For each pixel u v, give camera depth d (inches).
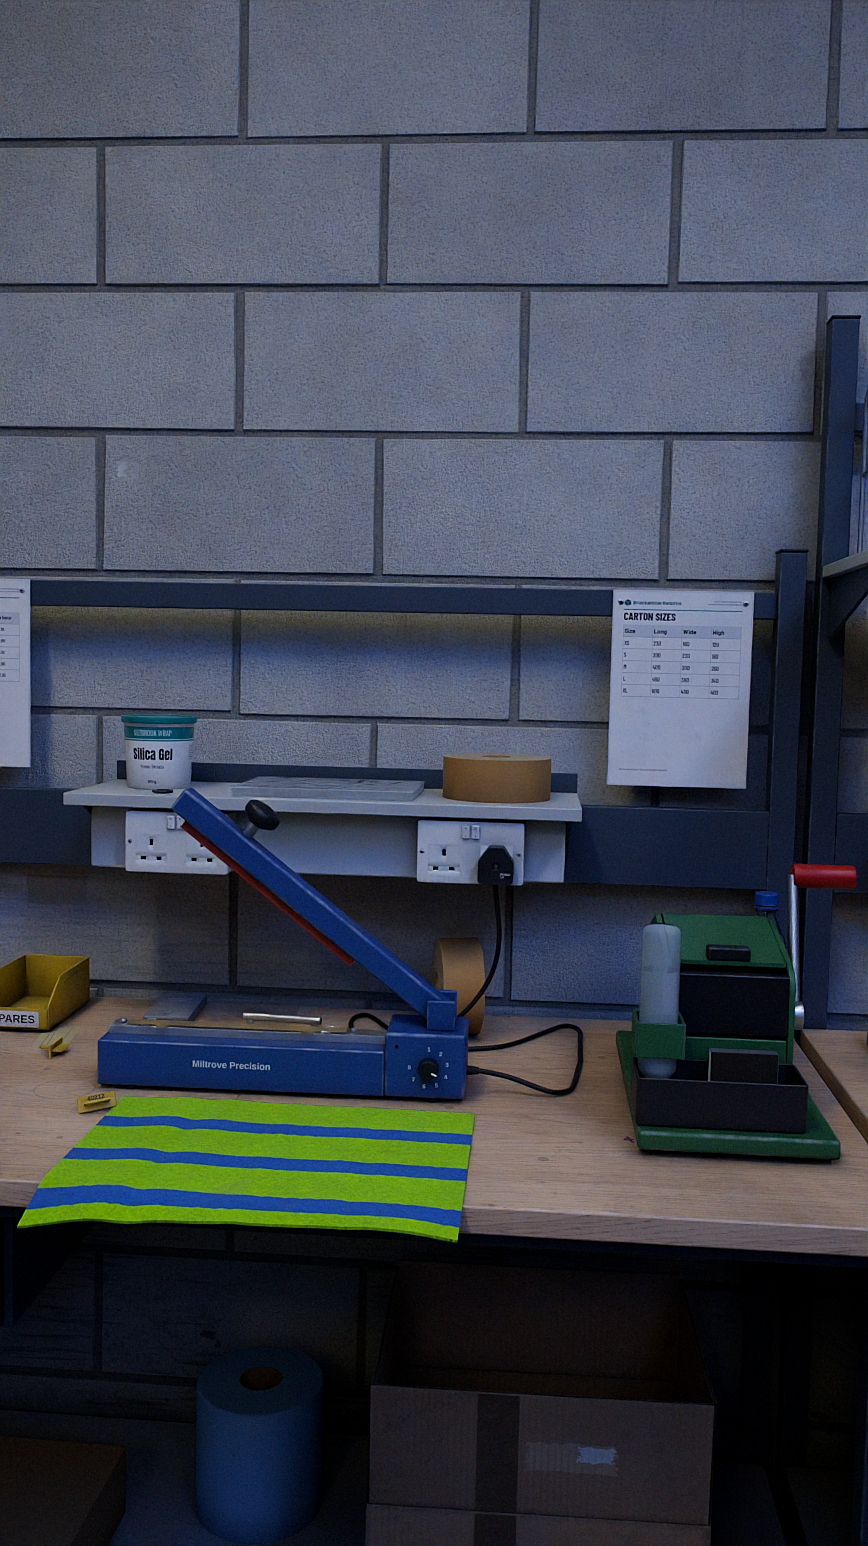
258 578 79.25
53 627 80.38
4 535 80.22
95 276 78.52
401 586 76.01
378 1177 51.39
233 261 77.74
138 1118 57.46
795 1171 53.45
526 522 77.49
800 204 74.76
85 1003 76.46
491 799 68.48
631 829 75.54
